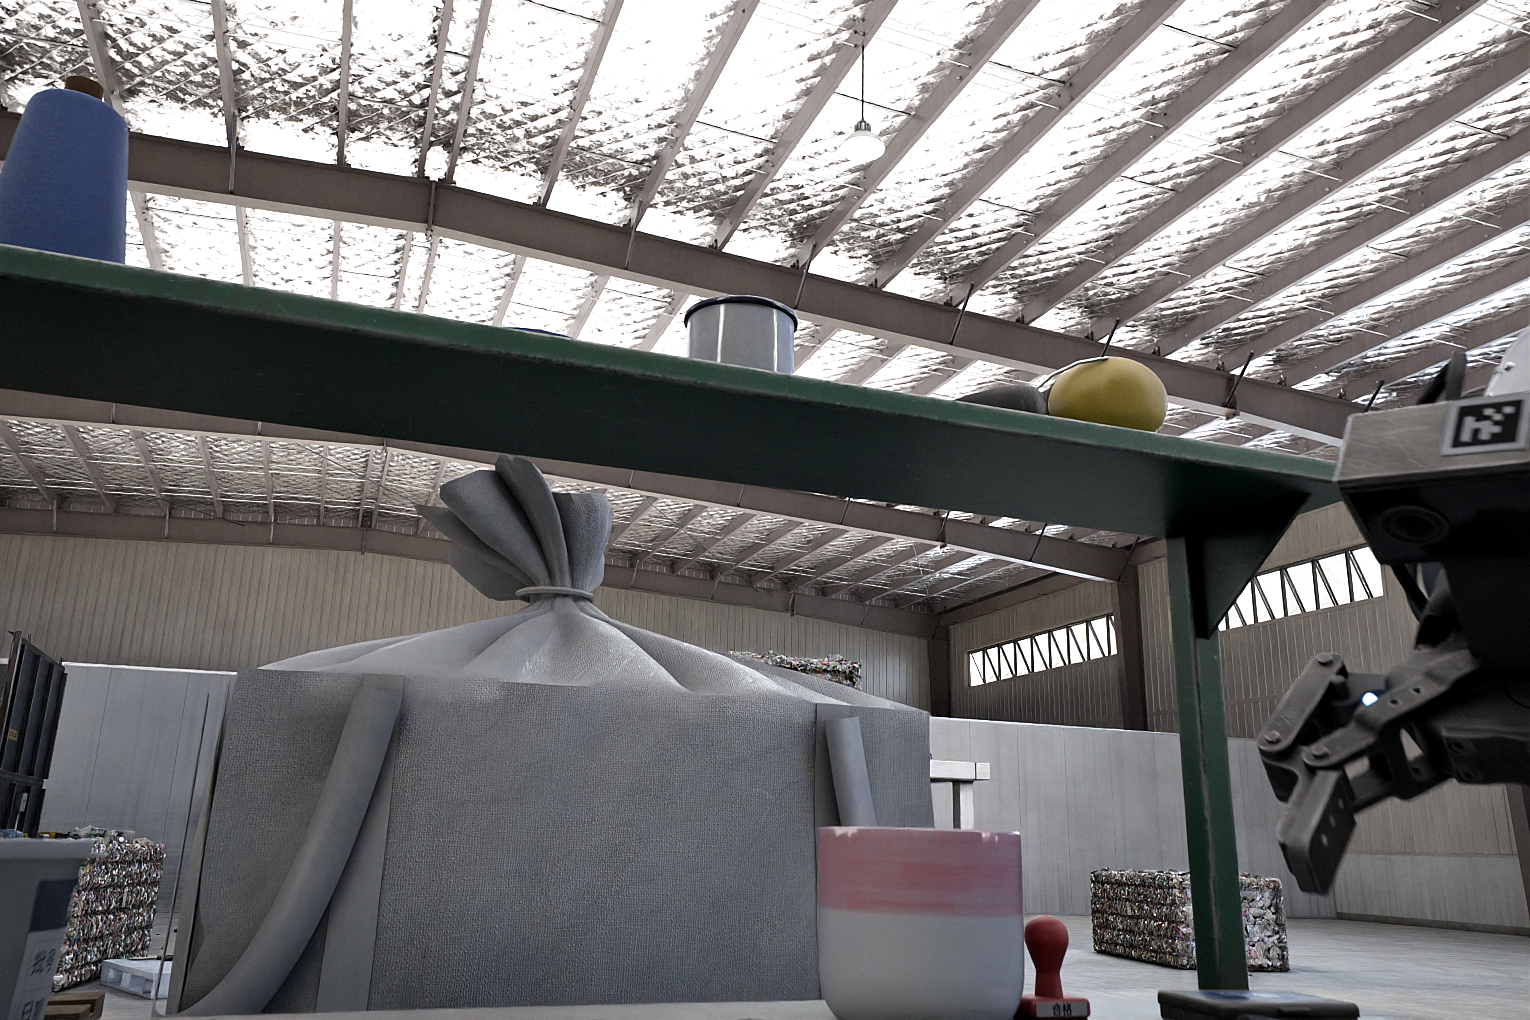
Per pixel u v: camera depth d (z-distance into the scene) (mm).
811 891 1474
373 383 800
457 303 19327
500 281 18509
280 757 1332
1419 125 13133
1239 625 26691
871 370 20160
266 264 18081
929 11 12124
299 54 13257
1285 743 427
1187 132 13725
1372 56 12264
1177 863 21724
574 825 1393
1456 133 13468
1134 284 17198
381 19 12729
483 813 1355
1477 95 12498
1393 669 441
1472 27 11874
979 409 862
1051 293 17404
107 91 13424
